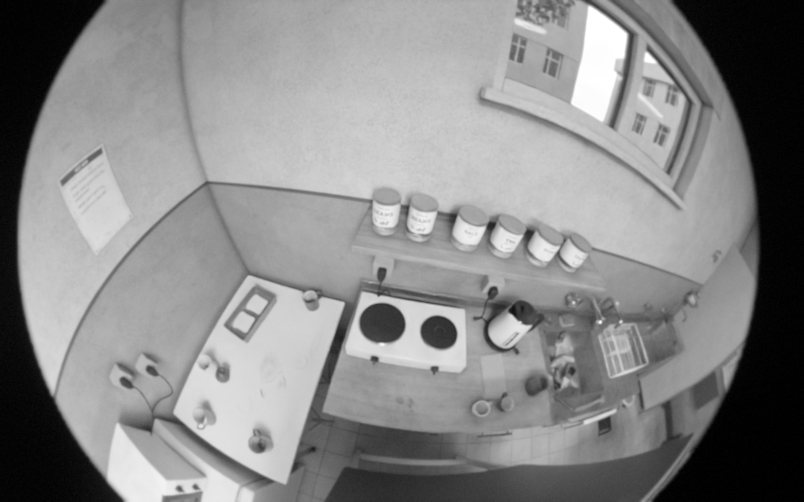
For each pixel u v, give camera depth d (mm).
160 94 360
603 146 366
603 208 514
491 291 785
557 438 920
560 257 565
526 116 425
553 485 177
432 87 436
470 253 575
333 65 427
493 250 577
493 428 540
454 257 558
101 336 221
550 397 599
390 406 618
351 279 1007
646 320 848
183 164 594
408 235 601
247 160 656
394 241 586
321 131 559
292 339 913
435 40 354
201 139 607
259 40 369
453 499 248
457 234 568
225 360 753
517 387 658
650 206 425
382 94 468
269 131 573
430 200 559
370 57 405
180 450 290
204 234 798
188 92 465
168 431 326
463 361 692
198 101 495
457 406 619
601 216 535
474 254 573
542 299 880
